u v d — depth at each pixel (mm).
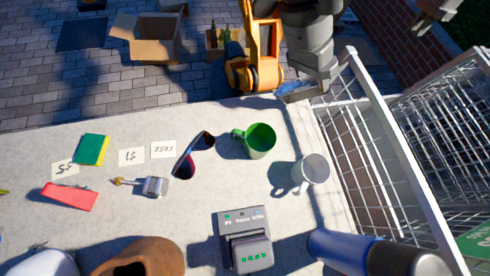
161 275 234
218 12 1876
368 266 227
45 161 399
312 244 383
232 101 532
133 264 332
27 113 1197
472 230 420
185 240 384
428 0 423
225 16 1862
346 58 409
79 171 403
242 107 529
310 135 525
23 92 1252
